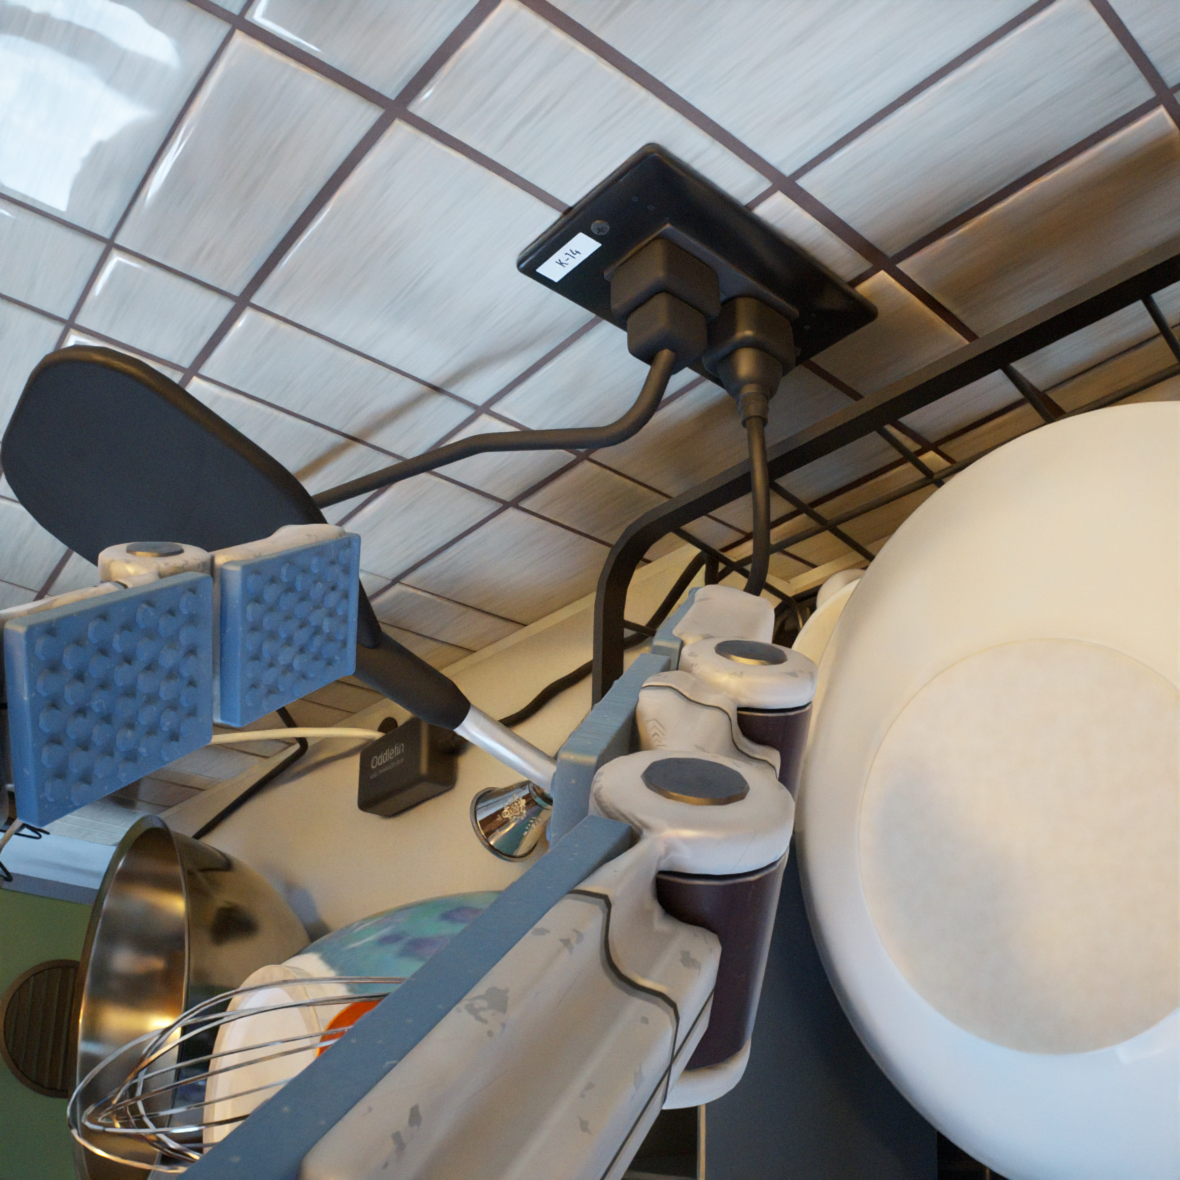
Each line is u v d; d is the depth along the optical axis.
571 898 0.062
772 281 0.352
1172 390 0.405
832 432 0.363
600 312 0.368
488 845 0.536
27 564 0.561
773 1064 0.289
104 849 1.389
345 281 0.360
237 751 0.885
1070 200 0.315
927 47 0.266
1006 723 0.204
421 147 0.305
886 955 0.226
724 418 0.436
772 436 0.448
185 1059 0.553
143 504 0.240
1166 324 0.295
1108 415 0.251
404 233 0.339
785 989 0.302
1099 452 0.237
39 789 0.106
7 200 0.315
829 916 0.260
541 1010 0.054
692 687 0.108
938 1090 0.234
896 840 0.219
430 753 0.641
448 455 0.382
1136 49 0.261
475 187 0.321
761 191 0.321
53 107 0.280
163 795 1.043
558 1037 0.056
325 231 0.337
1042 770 0.197
